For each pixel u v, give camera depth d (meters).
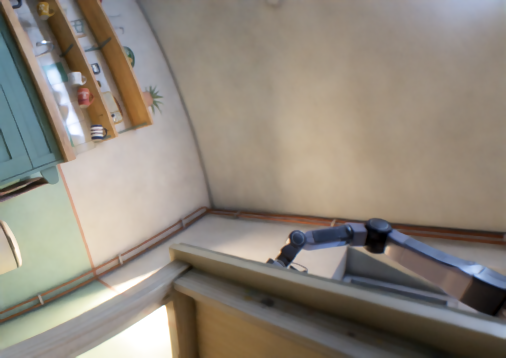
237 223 1.574
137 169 1.858
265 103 1.209
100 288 1.670
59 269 1.777
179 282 0.506
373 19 0.366
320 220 0.968
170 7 1.574
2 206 1.700
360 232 0.329
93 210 1.805
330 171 0.880
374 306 0.129
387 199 0.538
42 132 1.140
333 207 0.898
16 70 1.114
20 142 1.118
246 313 0.322
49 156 1.140
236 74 1.337
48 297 1.771
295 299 0.268
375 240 0.287
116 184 1.830
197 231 1.786
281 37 0.901
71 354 0.486
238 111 1.446
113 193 1.828
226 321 0.447
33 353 0.474
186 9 1.453
